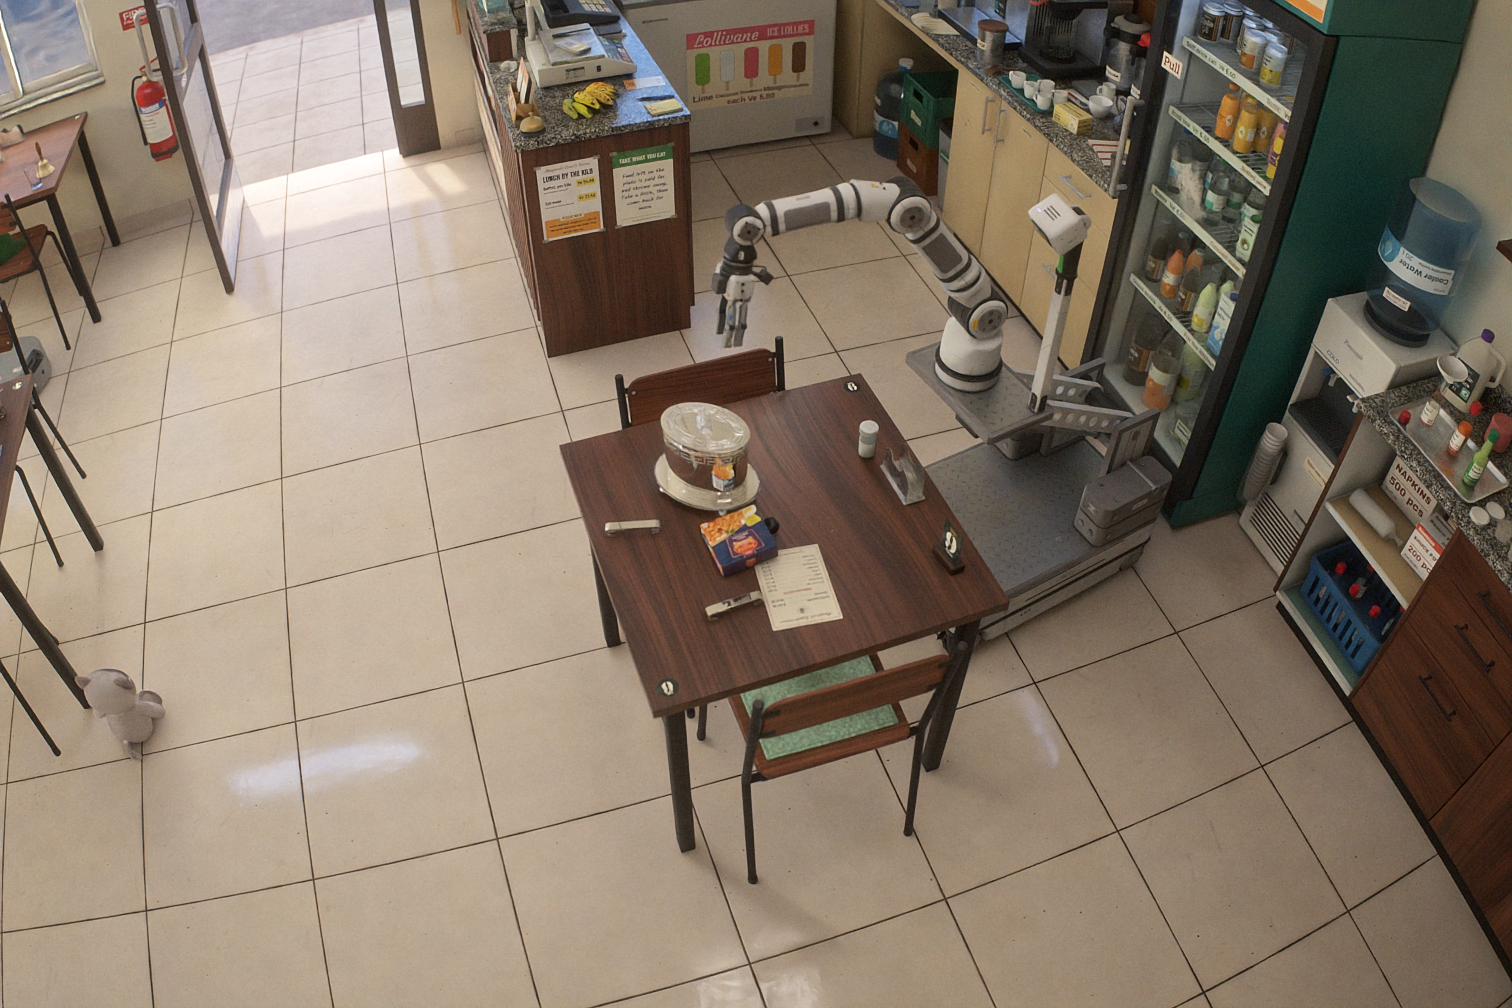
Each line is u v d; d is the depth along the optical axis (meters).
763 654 2.228
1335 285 2.819
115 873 2.571
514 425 3.810
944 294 4.343
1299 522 3.118
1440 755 2.476
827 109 5.123
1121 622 3.202
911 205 2.181
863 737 2.427
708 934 2.551
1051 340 2.397
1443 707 2.448
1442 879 2.514
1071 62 3.810
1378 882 2.536
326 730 2.940
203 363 4.098
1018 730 2.950
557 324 3.968
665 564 2.393
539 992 2.434
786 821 2.771
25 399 2.827
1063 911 2.566
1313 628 3.016
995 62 3.885
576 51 3.622
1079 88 3.754
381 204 4.895
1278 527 3.231
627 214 3.732
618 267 3.880
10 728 2.872
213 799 2.762
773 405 2.748
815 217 2.161
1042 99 3.585
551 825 2.758
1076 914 2.557
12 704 2.935
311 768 2.851
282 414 3.870
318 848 2.680
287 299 4.382
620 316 4.037
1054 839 2.711
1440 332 2.682
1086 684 3.050
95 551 3.391
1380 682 2.699
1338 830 2.663
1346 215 2.621
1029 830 2.733
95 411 3.912
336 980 2.422
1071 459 3.343
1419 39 2.236
